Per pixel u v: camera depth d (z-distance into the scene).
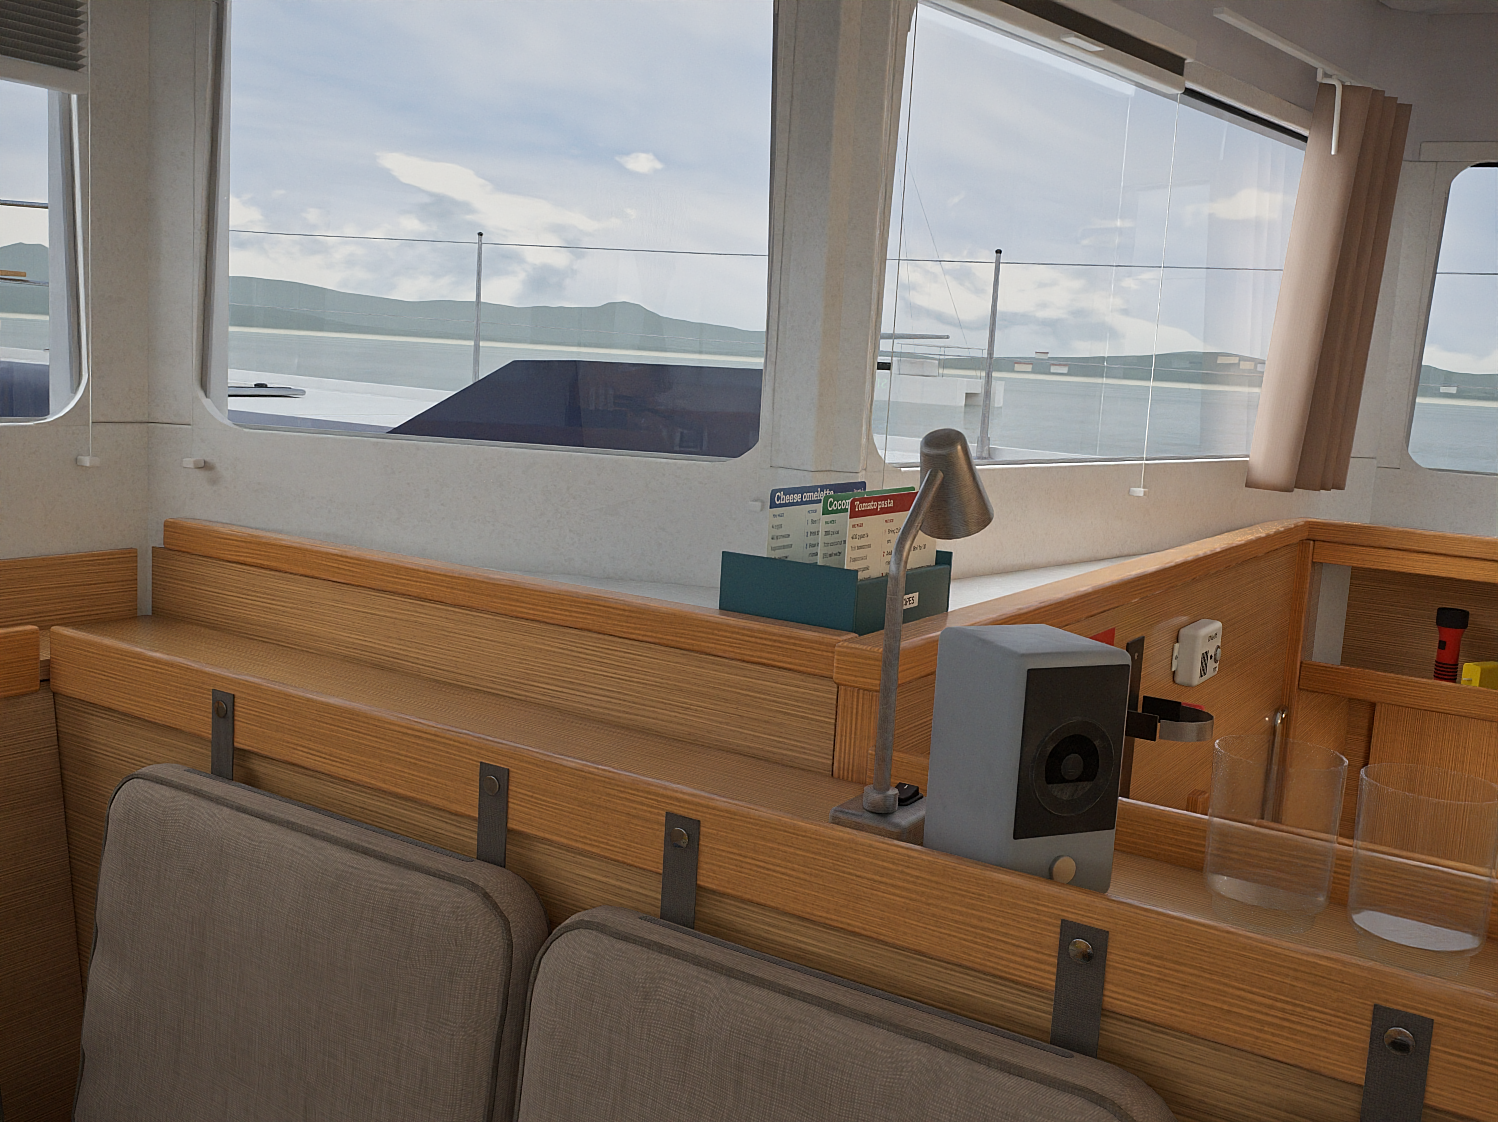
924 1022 0.811
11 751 1.329
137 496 1.564
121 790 1.189
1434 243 2.414
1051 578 1.690
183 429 1.558
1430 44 2.387
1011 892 0.825
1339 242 2.144
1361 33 2.318
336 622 1.427
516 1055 0.976
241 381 5.497
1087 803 0.869
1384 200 2.264
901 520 1.253
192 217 1.508
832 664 1.112
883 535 1.226
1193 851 0.957
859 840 0.878
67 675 1.326
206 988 1.100
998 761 0.856
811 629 1.135
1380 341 2.448
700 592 1.442
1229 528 2.191
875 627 1.203
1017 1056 0.778
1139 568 1.622
